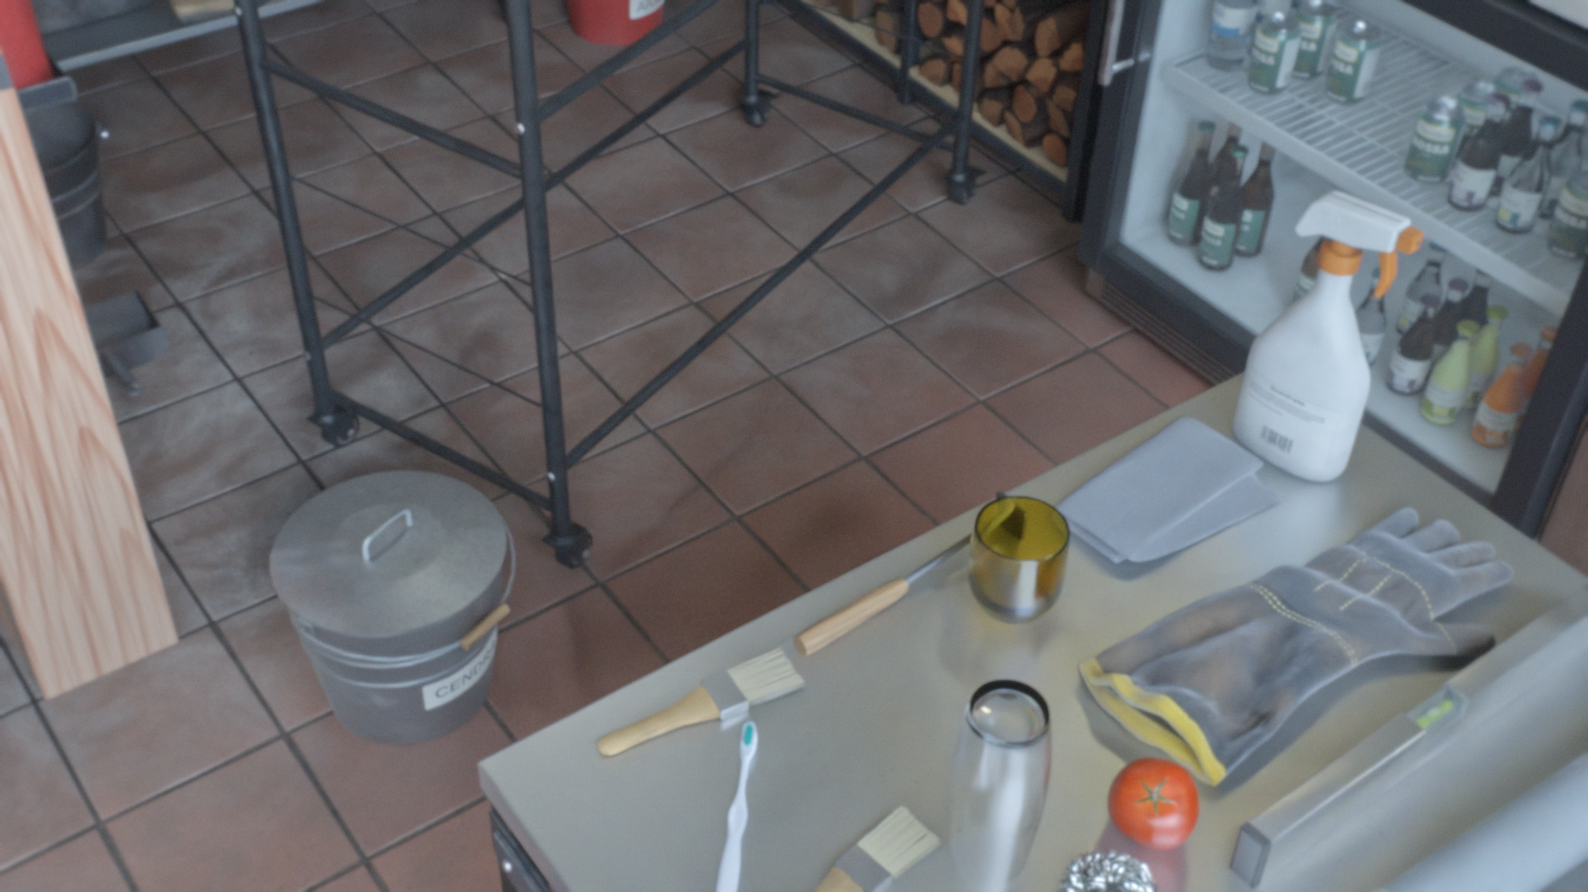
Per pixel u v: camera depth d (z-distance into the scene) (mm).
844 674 1472
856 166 3658
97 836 2433
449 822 2453
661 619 2731
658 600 2760
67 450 2392
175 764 2520
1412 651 1486
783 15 4109
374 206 3520
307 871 2394
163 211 3491
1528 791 1349
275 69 2506
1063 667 1483
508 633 2706
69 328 2295
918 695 1458
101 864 2402
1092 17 3255
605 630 2714
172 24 3613
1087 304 3331
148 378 3126
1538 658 1450
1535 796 1335
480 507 2513
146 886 2377
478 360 3179
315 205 3518
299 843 2426
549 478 2653
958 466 2997
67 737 2554
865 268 3402
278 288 3321
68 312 2281
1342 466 1647
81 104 3762
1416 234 1481
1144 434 1699
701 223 3500
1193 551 1585
